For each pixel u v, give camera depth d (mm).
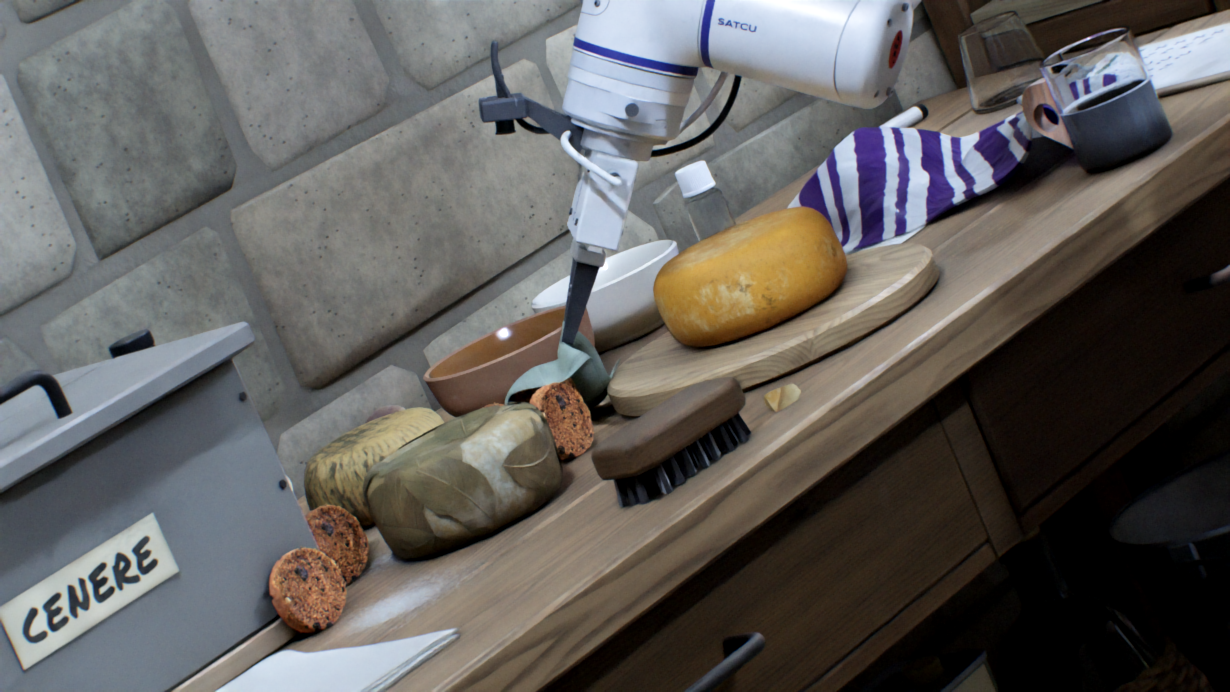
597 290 3110
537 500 2647
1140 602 3761
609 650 2456
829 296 2834
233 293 3101
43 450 2433
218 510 2561
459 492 2620
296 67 3193
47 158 2992
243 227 3118
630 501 2538
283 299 3135
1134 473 3881
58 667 2443
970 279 2796
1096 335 2892
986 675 3009
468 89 3336
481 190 3322
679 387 2762
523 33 3400
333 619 2583
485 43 3362
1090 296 2895
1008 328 2744
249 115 3147
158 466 2531
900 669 3082
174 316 3051
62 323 2969
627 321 3124
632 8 2773
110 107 3040
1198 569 3331
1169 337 2959
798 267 2794
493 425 2660
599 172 2757
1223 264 3028
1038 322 2843
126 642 2485
